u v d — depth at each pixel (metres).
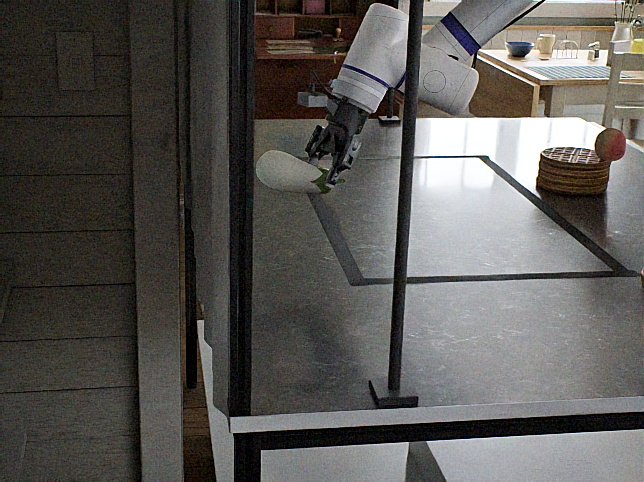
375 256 2.058
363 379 1.540
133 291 2.213
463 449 2.463
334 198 2.434
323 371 1.561
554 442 2.508
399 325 1.451
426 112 5.929
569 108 6.075
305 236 2.162
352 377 1.545
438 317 1.773
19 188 2.100
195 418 3.250
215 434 2.702
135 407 2.301
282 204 2.375
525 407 1.491
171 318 2.226
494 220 2.309
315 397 1.481
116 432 2.313
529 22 6.383
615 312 1.819
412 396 1.468
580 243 2.174
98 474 2.339
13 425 2.264
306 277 1.935
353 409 1.450
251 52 1.263
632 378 1.572
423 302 1.835
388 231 2.211
